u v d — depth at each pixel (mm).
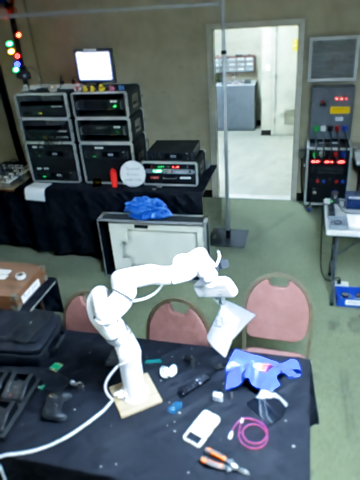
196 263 1832
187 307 3858
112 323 1834
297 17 4732
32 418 2012
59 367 2278
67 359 2333
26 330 2331
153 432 1904
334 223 3464
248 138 8219
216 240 4868
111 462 1791
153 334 2530
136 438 1883
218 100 8533
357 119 5052
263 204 5622
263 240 4808
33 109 4240
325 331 3471
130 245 4294
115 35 5276
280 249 4616
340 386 2985
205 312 3780
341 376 3061
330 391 2954
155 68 5340
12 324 2397
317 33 4755
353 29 4658
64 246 4648
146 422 1951
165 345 2376
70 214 4469
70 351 2386
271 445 1812
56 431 1942
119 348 1929
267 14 4788
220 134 8582
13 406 1987
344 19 4637
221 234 4982
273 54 7643
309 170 5105
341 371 3100
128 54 5341
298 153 5379
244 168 6825
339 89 4803
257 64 8468
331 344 3341
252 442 1824
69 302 2631
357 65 4726
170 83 5378
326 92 4848
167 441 1861
